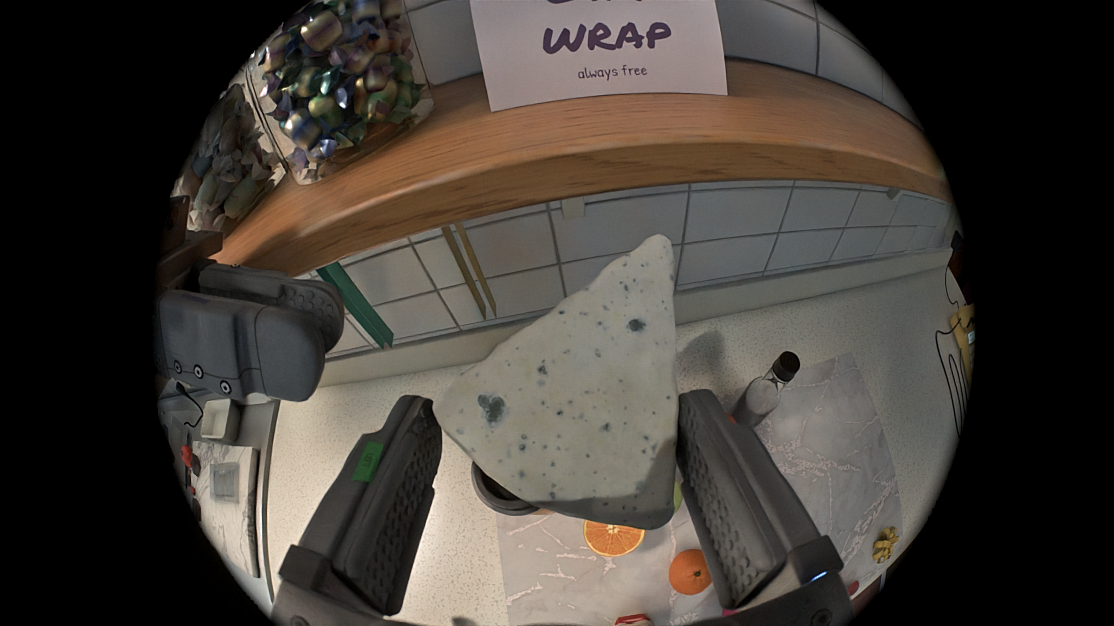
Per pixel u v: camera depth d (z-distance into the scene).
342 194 0.115
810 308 0.507
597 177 0.113
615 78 0.129
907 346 0.415
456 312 0.449
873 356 0.427
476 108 0.148
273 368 0.074
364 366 0.506
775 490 0.062
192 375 0.058
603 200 0.342
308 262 0.118
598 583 0.329
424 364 0.523
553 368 0.106
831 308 0.499
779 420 0.409
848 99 0.163
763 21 0.168
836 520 0.301
